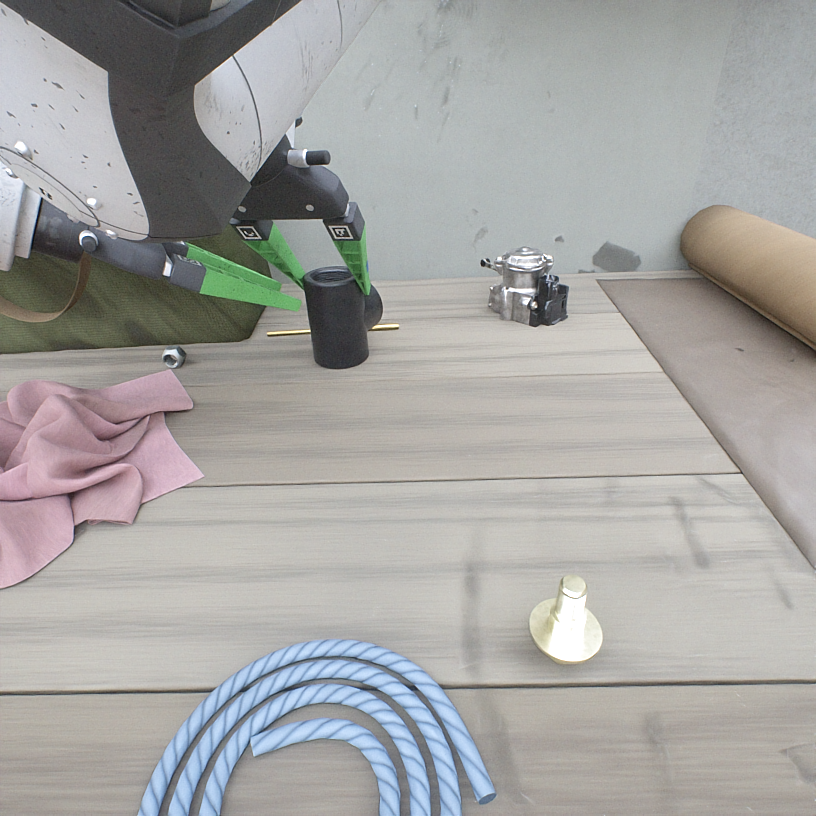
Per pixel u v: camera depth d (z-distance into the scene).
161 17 0.104
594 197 0.696
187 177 0.160
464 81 0.626
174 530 0.335
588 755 0.215
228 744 0.217
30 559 0.308
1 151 0.164
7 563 0.303
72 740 0.228
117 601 0.289
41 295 0.570
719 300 0.628
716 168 0.676
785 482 0.350
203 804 0.199
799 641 0.254
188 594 0.292
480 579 0.293
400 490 0.359
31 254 0.549
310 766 0.216
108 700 0.242
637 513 0.332
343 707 0.235
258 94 0.175
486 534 0.322
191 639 0.268
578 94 0.633
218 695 0.235
